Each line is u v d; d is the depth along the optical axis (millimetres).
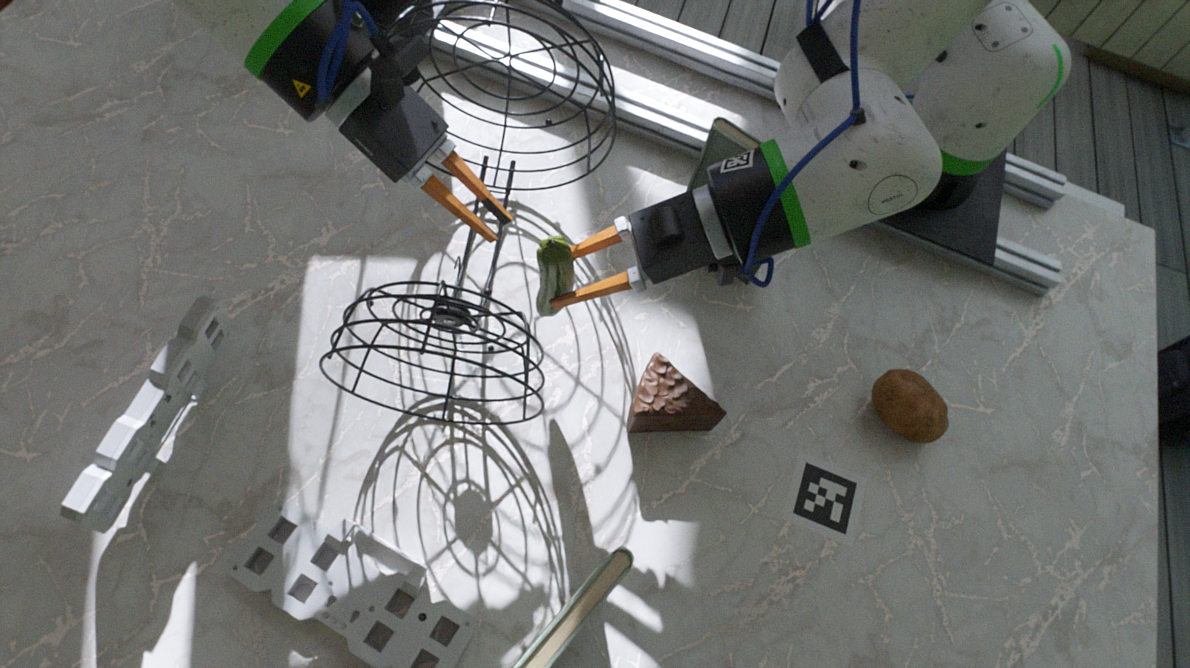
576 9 1094
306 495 756
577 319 893
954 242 974
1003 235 1055
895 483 857
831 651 761
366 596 702
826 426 877
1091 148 2324
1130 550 861
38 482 723
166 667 669
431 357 845
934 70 877
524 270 914
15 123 904
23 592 678
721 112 1082
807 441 865
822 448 863
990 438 902
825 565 801
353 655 697
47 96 929
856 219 628
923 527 837
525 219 948
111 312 813
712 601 767
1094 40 2390
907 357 937
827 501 834
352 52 575
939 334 960
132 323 811
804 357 915
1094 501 883
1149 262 1075
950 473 873
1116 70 2530
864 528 827
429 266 897
